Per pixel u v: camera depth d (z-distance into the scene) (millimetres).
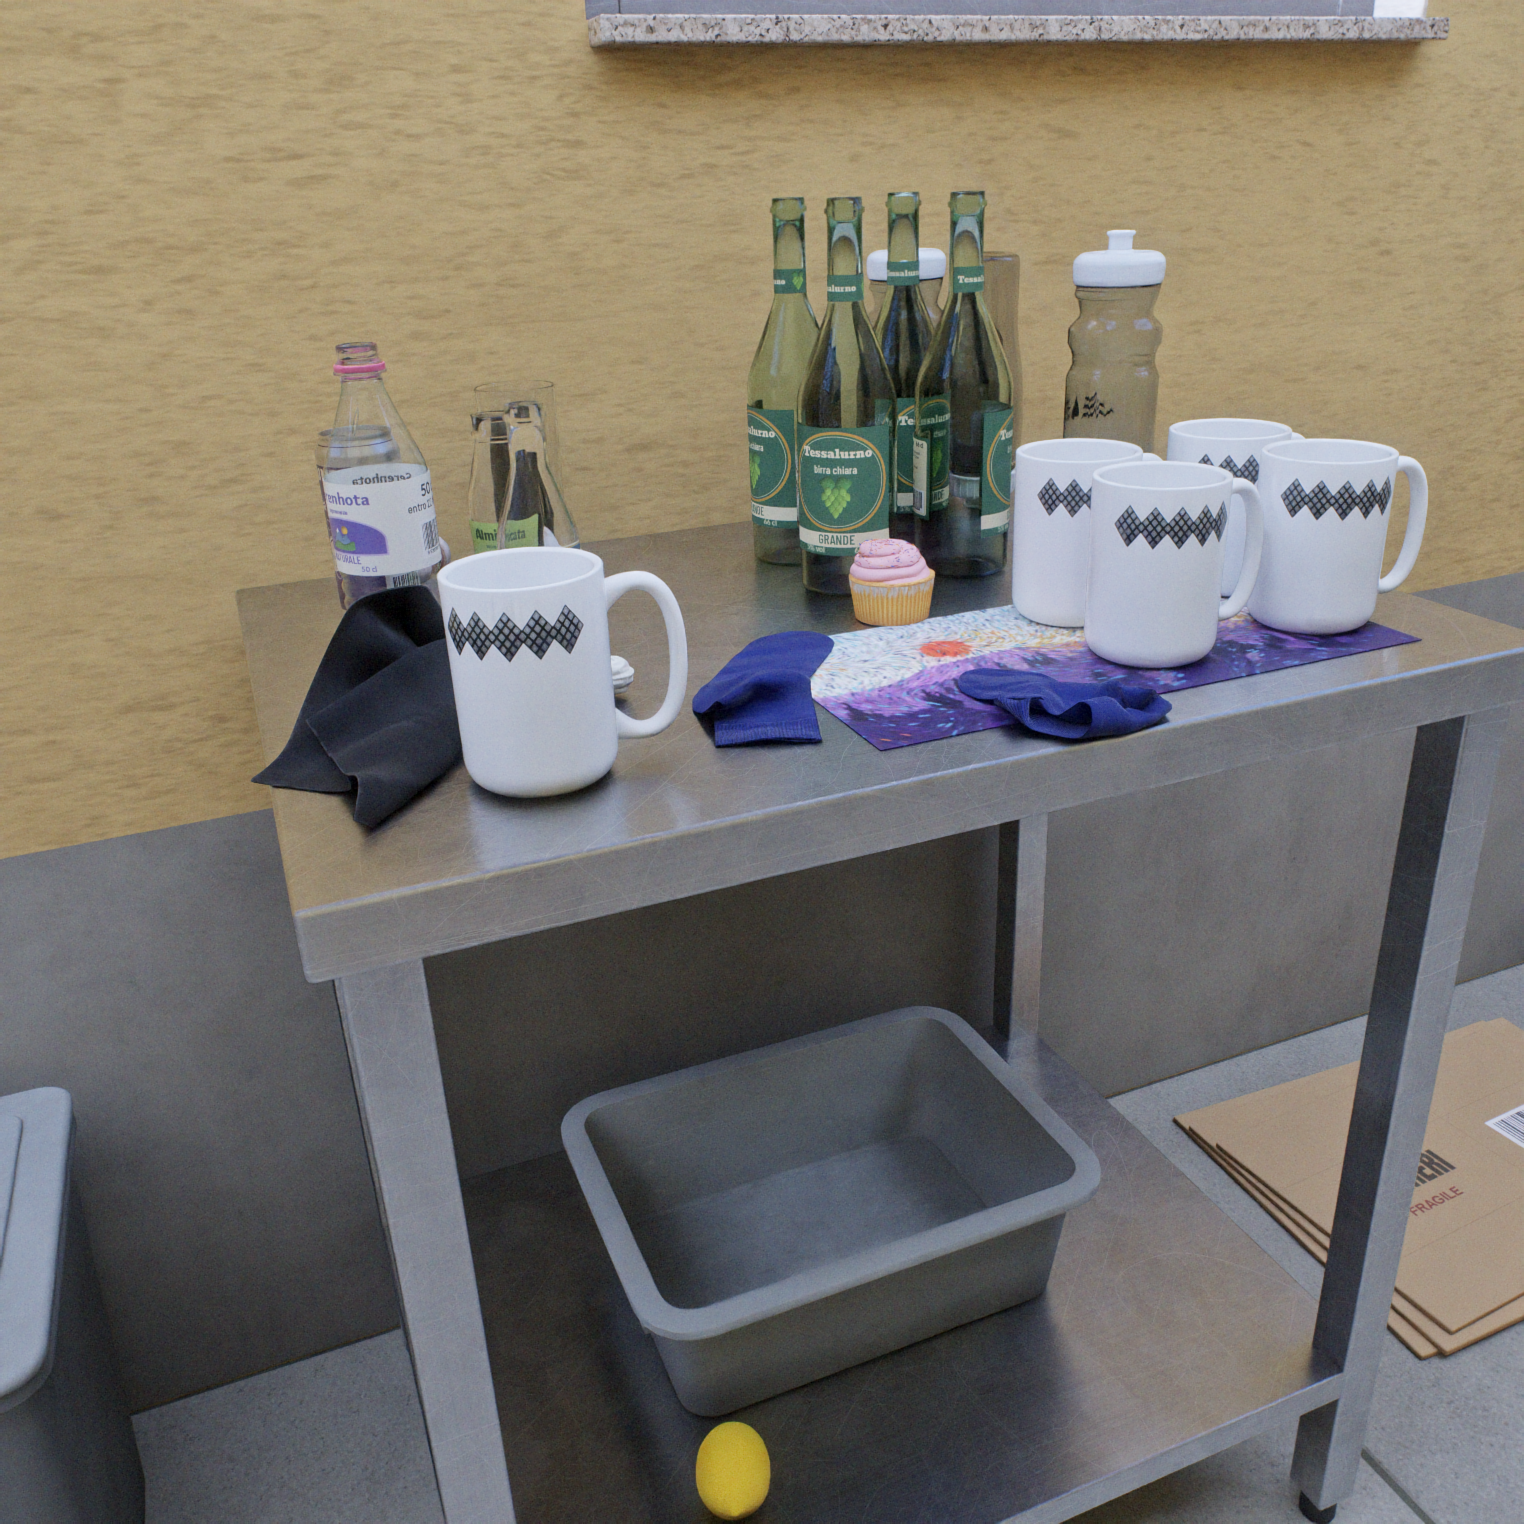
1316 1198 1571
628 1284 1070
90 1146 1265
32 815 1138
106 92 977
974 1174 1351
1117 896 1670
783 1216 1325
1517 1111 1699
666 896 680
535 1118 1451
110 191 1000
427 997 666
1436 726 916
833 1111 1385
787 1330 1097
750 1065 1331
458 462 1169
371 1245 1428
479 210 1103
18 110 961
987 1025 1663
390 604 804
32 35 949
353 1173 1387
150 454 1074
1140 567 821
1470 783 916
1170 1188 1346
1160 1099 1786
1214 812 1682
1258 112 1349
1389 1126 1029
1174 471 868
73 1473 988
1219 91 1324
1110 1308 1208
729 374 1235
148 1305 1350
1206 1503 1246
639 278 1172
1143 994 1753
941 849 1534
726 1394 1104
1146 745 769
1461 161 1468
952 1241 1100
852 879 1500
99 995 1216
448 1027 1368
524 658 668
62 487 1058
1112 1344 1171
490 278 1125
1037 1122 1234
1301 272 1439
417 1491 1290
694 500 1266
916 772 723
